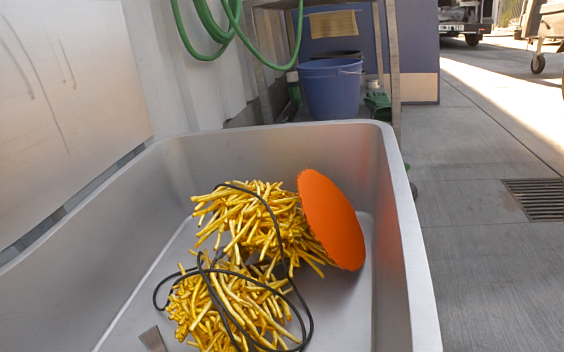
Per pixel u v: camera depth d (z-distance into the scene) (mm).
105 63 487
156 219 584
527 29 2073
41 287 323
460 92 2279
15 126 328
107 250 448
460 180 1127
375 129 517
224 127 1023
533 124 1511
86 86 447
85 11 426
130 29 551
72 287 368
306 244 477
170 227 625
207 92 904
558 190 943
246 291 390
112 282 447
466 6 4947
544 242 745
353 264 446
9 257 321
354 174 579
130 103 566
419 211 1006
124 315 443
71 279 369
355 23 1758
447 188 1095
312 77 1242
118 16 504
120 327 420
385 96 1409
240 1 963
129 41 545
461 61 3673
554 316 557
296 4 1423
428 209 1006
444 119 1744
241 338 331
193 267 519
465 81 2595
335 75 1208
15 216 327
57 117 392
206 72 895
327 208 474
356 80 1265
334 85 1237
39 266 325
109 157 512
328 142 563
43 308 321
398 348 207
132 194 524
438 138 1508
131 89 566
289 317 381
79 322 368
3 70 314
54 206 388
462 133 1525
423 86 1975
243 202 439
